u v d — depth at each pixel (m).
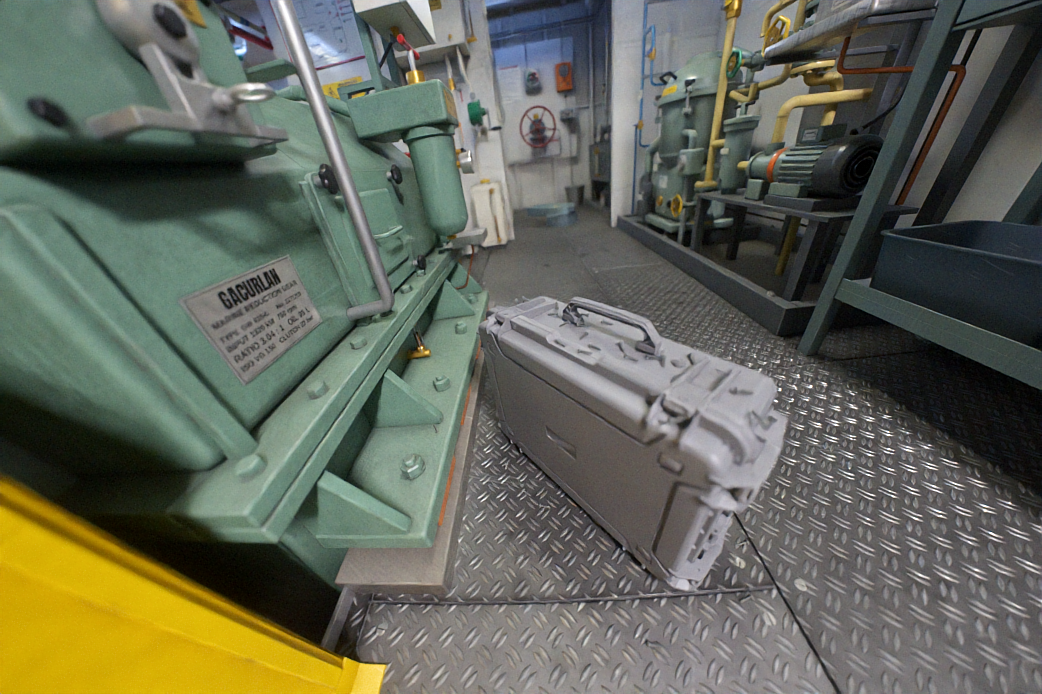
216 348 0.304
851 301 0.654
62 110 0.173
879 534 0.419
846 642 0.332
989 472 0.461
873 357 0.745
